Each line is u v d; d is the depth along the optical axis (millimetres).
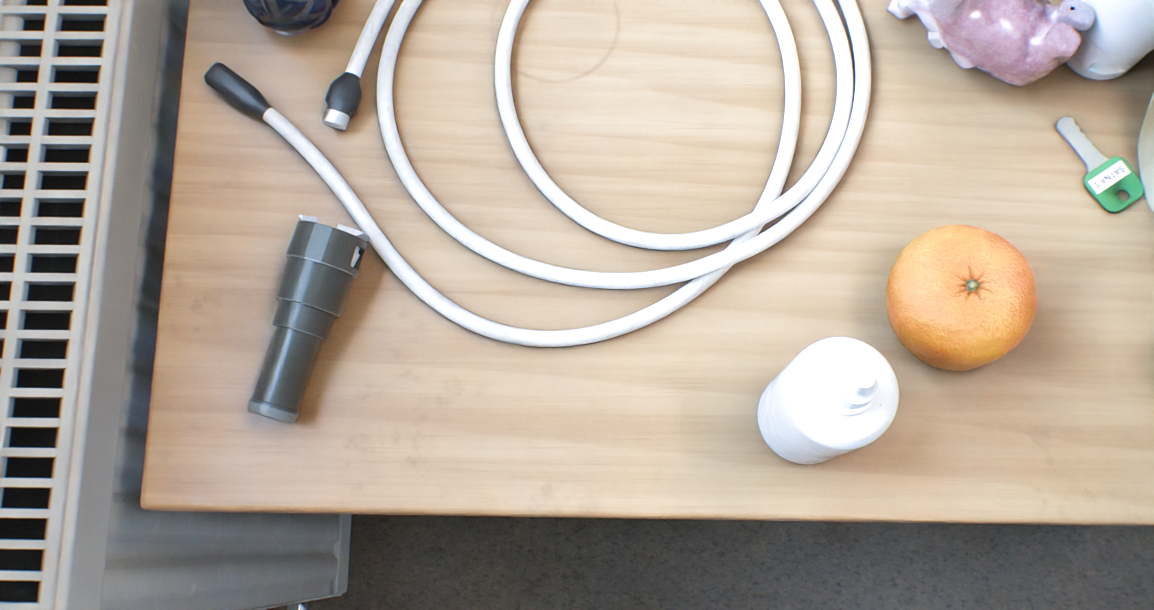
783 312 523
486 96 548
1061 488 504
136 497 613
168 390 519
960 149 538
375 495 508
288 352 498
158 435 515
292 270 501
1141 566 1220
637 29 554
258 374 520
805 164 538
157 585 634
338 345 523
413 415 515
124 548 602
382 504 507
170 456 513
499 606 1222
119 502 583
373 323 525
